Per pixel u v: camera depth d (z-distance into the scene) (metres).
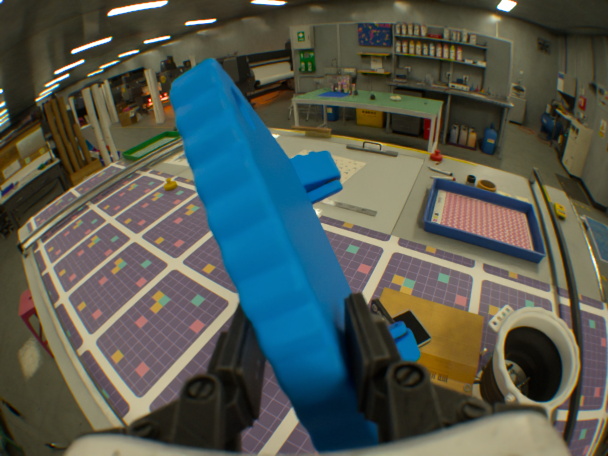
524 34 3.827
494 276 0.702
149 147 1.971
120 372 0.542
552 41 3.369
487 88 3.381
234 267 0.092
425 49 3.411
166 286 0.786
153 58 10.864
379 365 0.069
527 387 0.393
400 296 0.693
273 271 0.092
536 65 4.114
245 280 0.093
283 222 0.097
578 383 0.294
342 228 0.951
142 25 4.824
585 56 2.076
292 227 0.110
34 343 1.395
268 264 0.092
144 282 0.802
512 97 4.706
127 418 0.444
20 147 2.003
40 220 1.247
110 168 1.741
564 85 3.114
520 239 0.802
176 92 0.103
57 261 0.910
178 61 10.204
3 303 1.686
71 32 2.639
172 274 0.827
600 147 1.985
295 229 0.115
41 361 1.278
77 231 1.088
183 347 0.615
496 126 3.640
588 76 2.227
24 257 0.948
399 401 0.055
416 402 0.054
